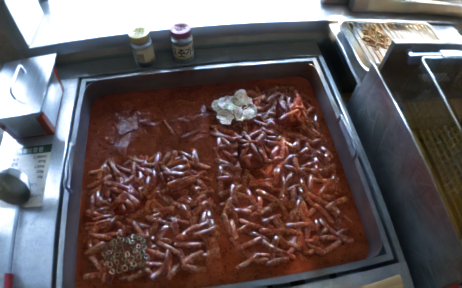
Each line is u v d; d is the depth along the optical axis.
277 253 0.576
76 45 0.735
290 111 0.727
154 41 0.770
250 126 0.744
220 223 0.614
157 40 0.769
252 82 0.823
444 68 0.585
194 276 0.556
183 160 0.651
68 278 0.510
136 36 0.689
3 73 0.618
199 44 0.804
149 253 0.568
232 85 0.815
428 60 0.556
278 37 0.820
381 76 0.593
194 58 0.788
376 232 0.559
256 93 0.787
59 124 0.667
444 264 0.440
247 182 0.660
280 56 0.801
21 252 0.508
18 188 0.566
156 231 0.600
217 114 0.747
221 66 0.771
